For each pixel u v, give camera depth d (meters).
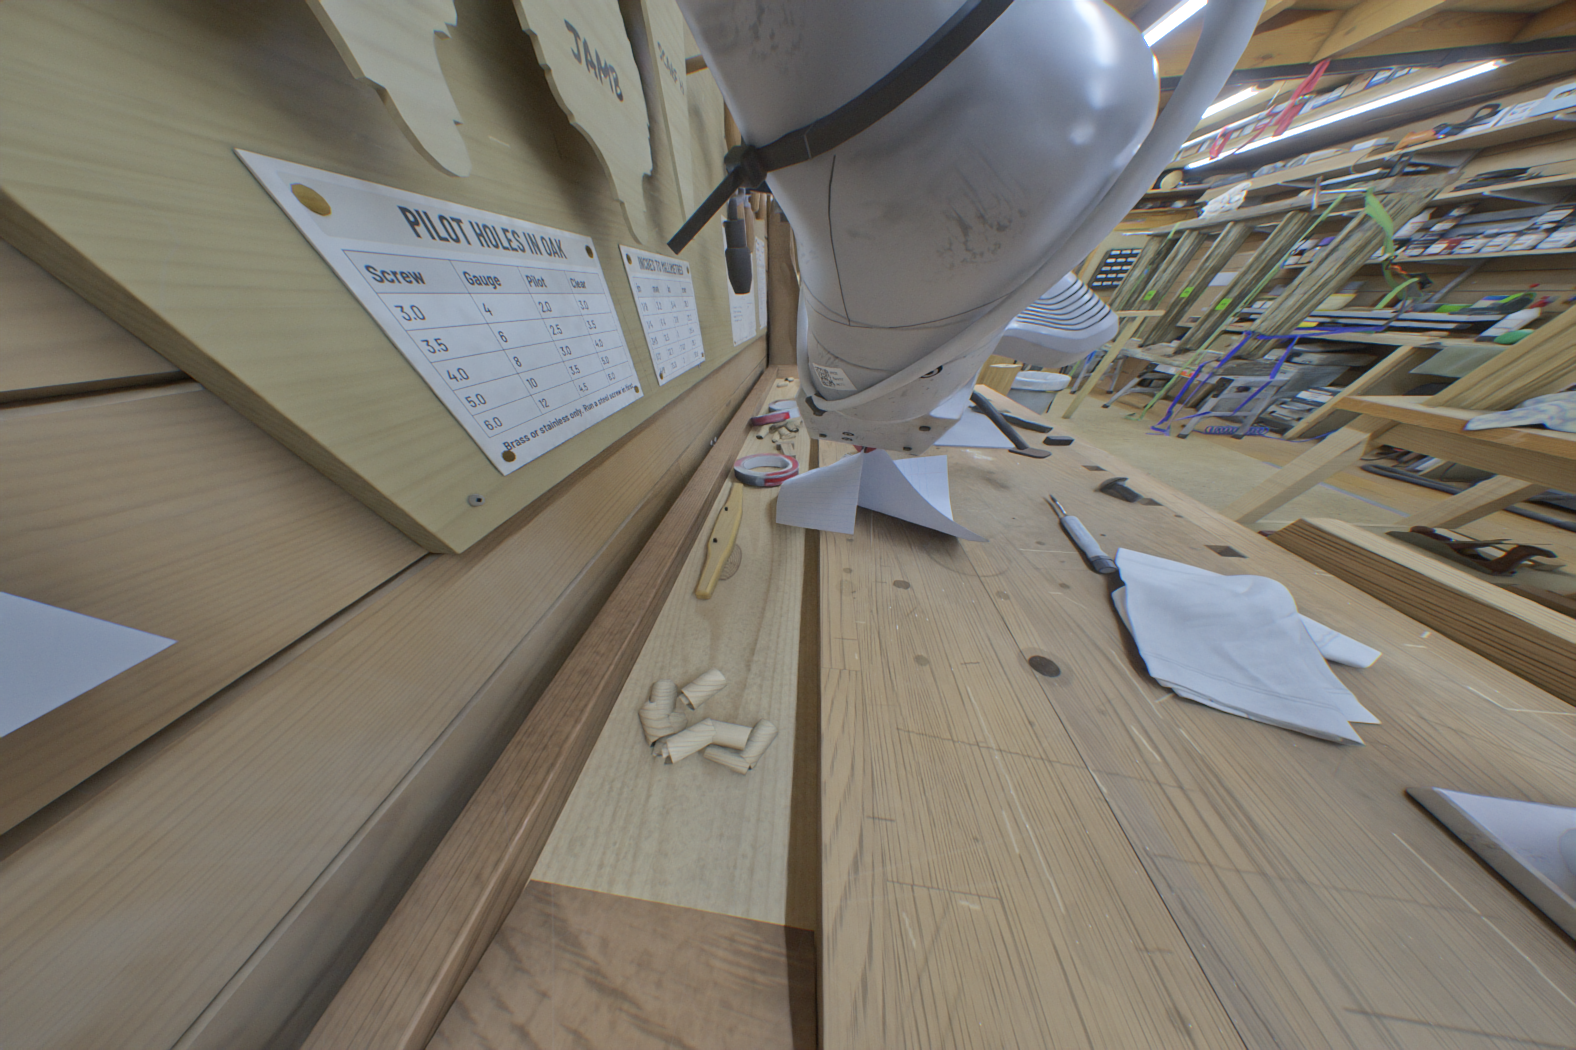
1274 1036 0.124
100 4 0.081
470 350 0.173
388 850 0.171
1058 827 0.173
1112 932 0.145
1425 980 0.133
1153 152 0.056
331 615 0.144
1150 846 0.166
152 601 0.104
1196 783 0.187
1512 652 0.234
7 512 0.084
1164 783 0.187
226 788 0.120
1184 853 0.164
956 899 0.154
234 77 0.100
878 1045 0.125
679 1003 0.146
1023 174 0.060
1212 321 2.430
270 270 0.109
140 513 0.101
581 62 0.190
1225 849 0.165
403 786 0.177
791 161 0.061
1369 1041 0.122
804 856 0.190
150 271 0.090
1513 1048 0.120
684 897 0.179
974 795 0.185
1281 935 0.143
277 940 0.135
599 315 0.274
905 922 0.149
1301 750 0.198
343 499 0.146
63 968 0.095
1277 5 1.399
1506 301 1.792
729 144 0.475
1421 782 0.184
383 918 0.171
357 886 0.160
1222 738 0.205
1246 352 2.204
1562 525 1.474
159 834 0.108
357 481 0.138
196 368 0.104
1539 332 0.761
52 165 0.078
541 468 0.227
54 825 0.092
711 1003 0.146
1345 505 1.684
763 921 0.171
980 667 0.248
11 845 0.088
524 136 0.197
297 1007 0.142
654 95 0.339
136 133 0.087
